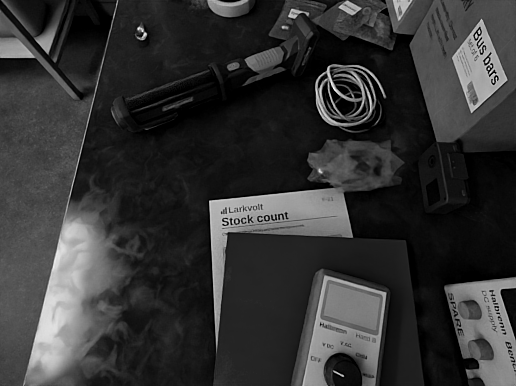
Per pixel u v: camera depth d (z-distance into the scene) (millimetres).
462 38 423
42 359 380
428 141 499
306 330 336
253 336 367
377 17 573
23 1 1242
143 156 486
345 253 405
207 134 501
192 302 406
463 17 419
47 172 1348
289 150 491
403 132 505
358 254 404
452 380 375
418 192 466
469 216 453
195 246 433
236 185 468
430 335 393
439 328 396
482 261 428
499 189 469
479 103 394
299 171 478
